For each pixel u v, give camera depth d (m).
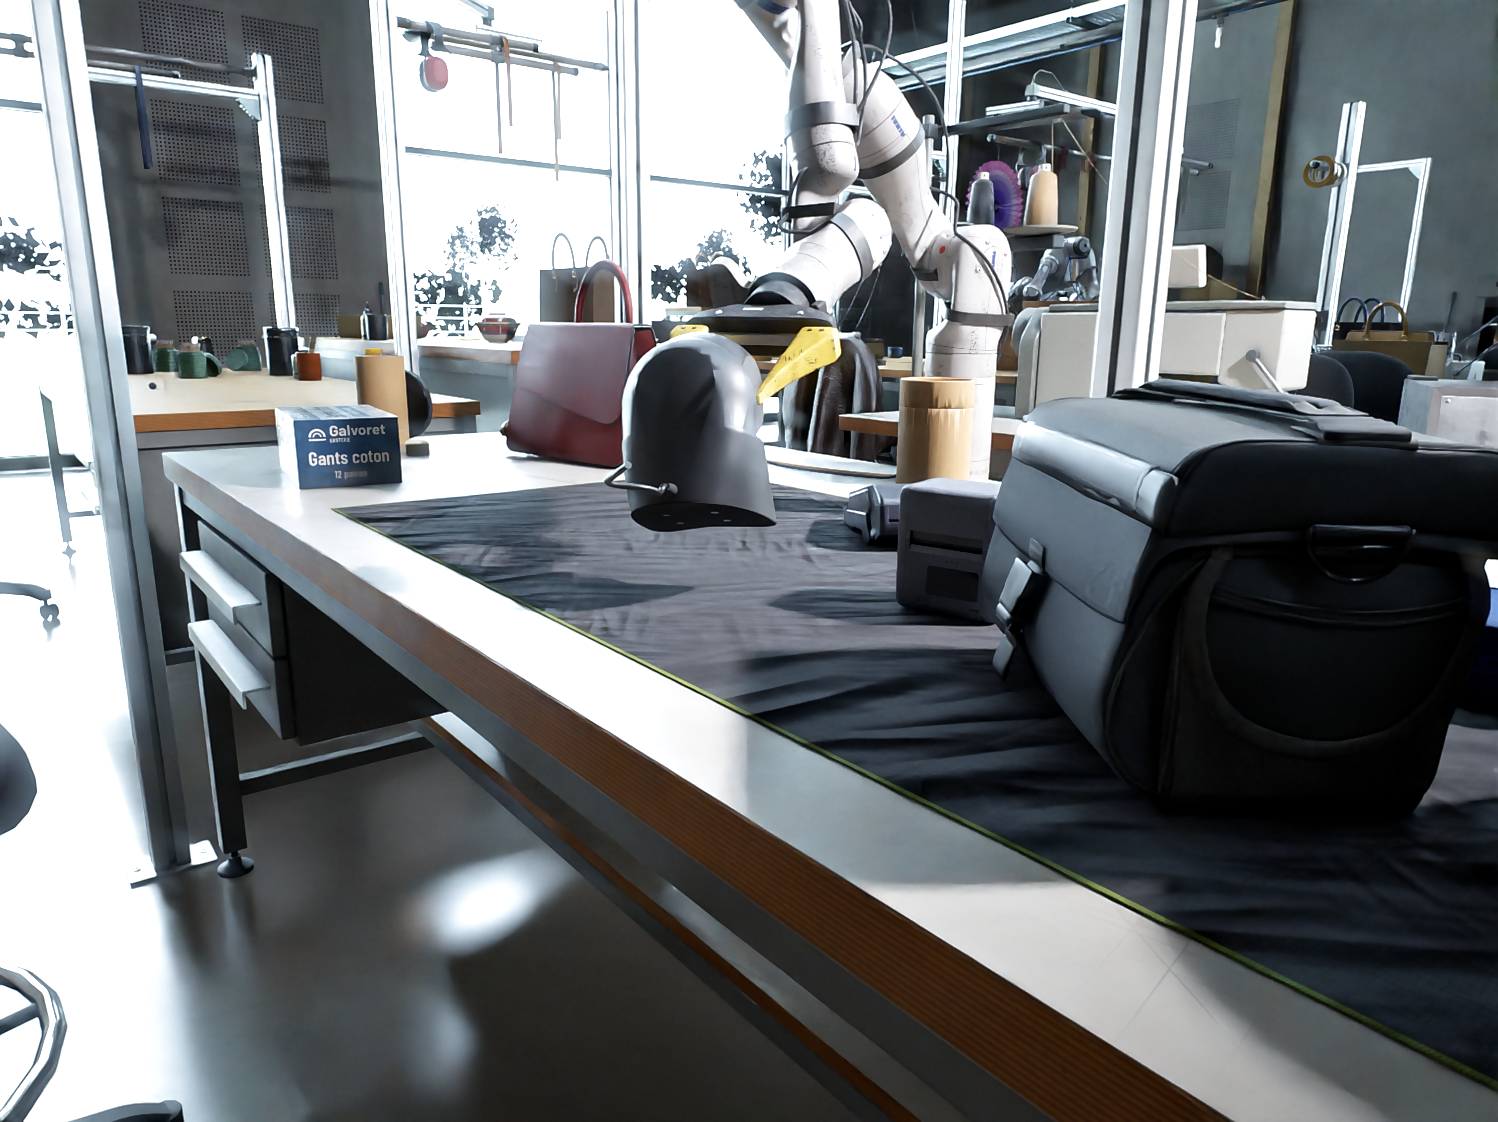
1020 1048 0.333
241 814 1.780
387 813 2.024
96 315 1.589
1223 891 0.387
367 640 0.915
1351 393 2.405
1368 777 0.433
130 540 1.677
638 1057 1.358
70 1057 1.347
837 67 1.042
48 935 1.613
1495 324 6.991
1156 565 0.423
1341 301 8.330
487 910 1.694
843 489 1.340
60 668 2.843
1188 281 1.873
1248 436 0.420
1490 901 0.382
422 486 1.329
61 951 1.572
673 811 0.492
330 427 1.294
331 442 1.298
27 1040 1.378
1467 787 0.478
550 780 0.638
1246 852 0.416
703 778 0.482
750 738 0.529
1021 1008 0.331
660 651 0.664
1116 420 0.503
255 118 4.246
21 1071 1.321
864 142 1.155
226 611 1.242
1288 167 8.512
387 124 3.132
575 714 0.564
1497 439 2.196
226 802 1.760
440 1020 1.426
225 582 1.322
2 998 1.462
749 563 0.913
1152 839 0.426
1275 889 0.389
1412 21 7.676
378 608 0.826
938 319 5.889
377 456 1.331
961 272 1.238
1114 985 0.333
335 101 7.120
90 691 2.670
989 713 0.563
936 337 1.284
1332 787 0.434
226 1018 1.425
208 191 6.745
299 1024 1.415
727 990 1.089
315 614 1.245
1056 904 0.379
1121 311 1.274
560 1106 1.271
